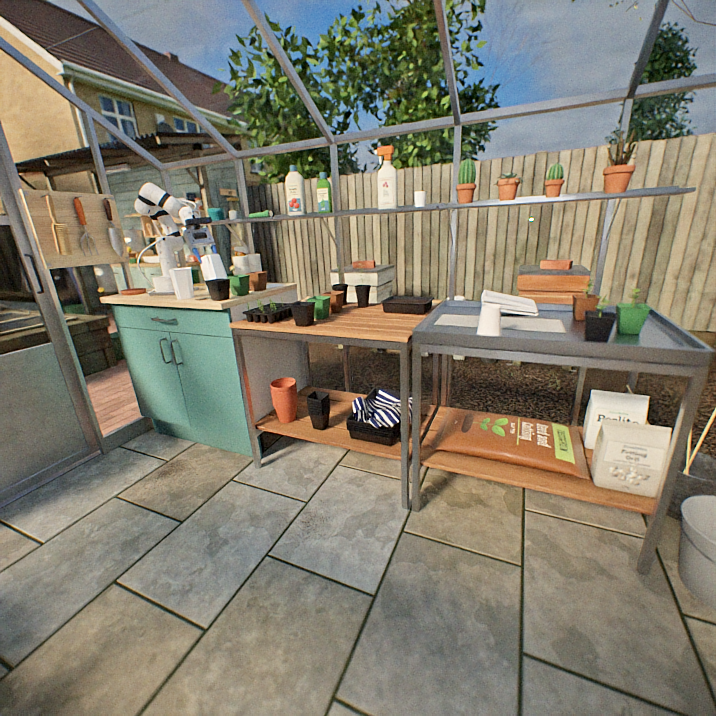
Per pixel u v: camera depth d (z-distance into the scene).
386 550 1.401
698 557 1.132
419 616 1.158
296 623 1.154
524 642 1.074
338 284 1.977
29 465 1.841
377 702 0.952
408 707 0.940
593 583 1.238
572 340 1.214
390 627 1.130
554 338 1.244
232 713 0.944
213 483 1.829
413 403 1.411
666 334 1.231
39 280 1.759
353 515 1.581
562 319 1.478
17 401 1.771
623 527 1.455
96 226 1.945
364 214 1.774
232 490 1.772
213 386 1.877
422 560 1.352
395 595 1.228
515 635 1.092
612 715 0.906
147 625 1.169
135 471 1.952
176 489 1.798
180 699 0.978
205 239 1.848
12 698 0.997
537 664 1.018
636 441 1.230
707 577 1.120
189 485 1.822
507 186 1.457
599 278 1.543
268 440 2.186
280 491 1.748
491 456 1.486
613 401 1.473
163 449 2.144
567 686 0.967
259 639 1.114
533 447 1.464
